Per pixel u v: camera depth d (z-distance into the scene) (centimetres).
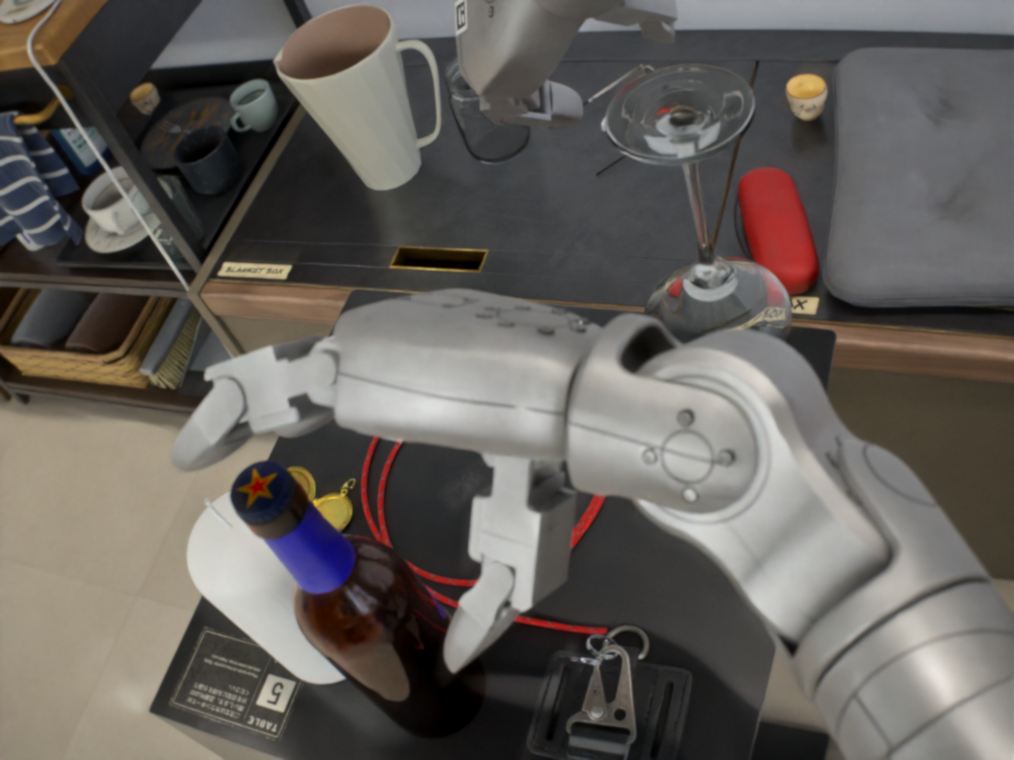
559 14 43.0
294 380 33.8
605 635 57.3
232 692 61.2
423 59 138.0
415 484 66.9
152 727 141.0
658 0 47.9
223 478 164.9
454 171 122.0
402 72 114.1
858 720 24.8
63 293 177.5
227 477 164.8
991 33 112.6
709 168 111.0
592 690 54.5
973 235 90.6
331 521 66.8
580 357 31.2
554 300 105.9
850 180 99.1
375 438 69.6
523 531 33.7
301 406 34.7
